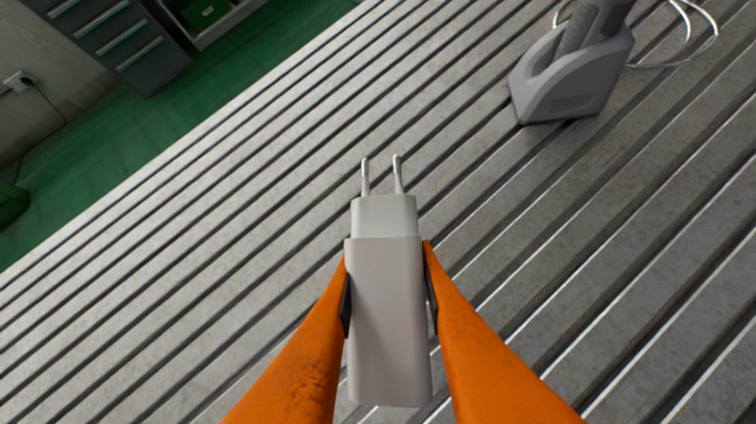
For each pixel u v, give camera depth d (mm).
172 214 376
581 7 227
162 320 313
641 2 345
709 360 205
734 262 220
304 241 318
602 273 237
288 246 315
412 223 128
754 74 277
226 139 412
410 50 407
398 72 389
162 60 2054
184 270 334
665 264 230
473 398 67
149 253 356
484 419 63
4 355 342
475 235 274
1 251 1793
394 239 116
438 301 98
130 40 1872
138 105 2129
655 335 214
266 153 382
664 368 204
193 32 2221
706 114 272
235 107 437
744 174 244
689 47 311
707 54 297
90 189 1848
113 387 293
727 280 217
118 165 1885
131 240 372
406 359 108
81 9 1648
